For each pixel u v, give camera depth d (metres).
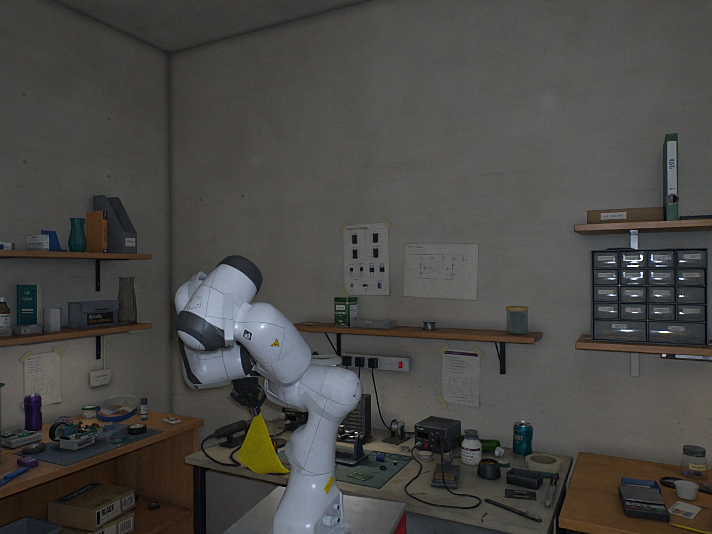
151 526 2.051
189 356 1.332
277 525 1.192
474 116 2.016
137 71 2.572
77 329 2.102
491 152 1.987
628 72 1.777
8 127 2.041
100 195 2.333
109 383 2.426
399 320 2.160
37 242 1.936
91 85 2.354
